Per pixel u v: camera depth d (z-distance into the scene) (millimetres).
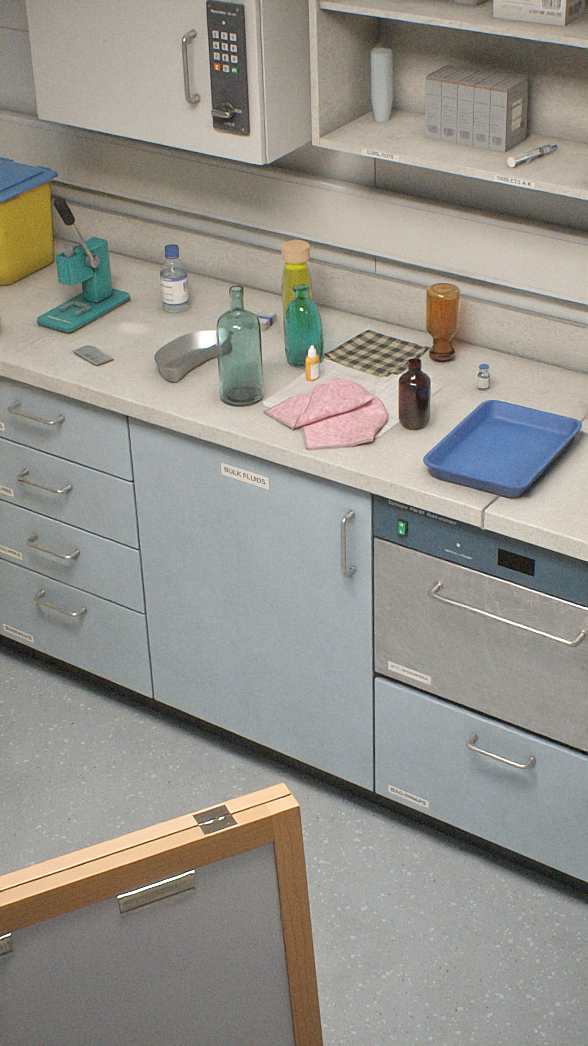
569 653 3057
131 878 1827
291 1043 2019
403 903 3423
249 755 3839
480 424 3251
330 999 3213
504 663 3161
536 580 3024
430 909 3406
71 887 1798
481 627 3154
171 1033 1935
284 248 3541
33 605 3951
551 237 3312
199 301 3805
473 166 3118
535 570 3014
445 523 3088
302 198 3626
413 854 3544
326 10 3180
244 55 3210
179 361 3539
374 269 3646
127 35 3367
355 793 3706
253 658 3576
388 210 3508
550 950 3301
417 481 3087
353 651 3386
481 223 3390
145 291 3863
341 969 3277
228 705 3697
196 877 1869
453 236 3443
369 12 3100
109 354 3586
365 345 3572
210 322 3707
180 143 3414
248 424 3297
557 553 2968
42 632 3979
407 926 3368
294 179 3617
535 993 3208
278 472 3279
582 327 3393
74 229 3609
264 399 3385
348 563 3281
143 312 3764
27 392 3611
